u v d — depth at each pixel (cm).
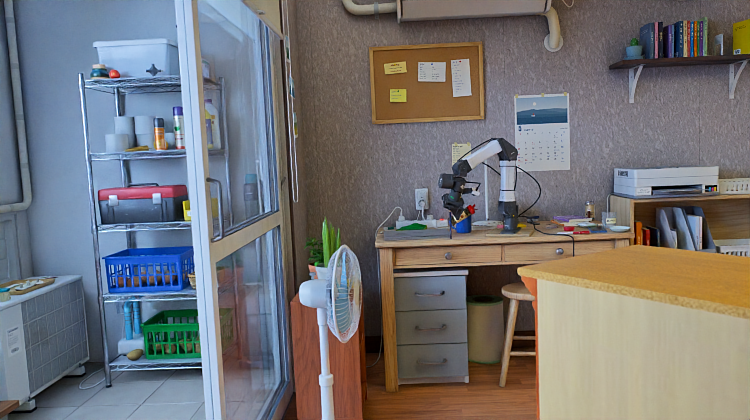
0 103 329.7
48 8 338.0
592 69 332.8
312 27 334.9
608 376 122.5
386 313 288.0
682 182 303.8
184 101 172.9
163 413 278.9
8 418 280.9
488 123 337.2
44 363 304.0
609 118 335.1
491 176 340.0
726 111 333.0
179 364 345.8
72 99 342.5
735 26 317.9
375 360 338.0
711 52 330.2
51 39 339.6
